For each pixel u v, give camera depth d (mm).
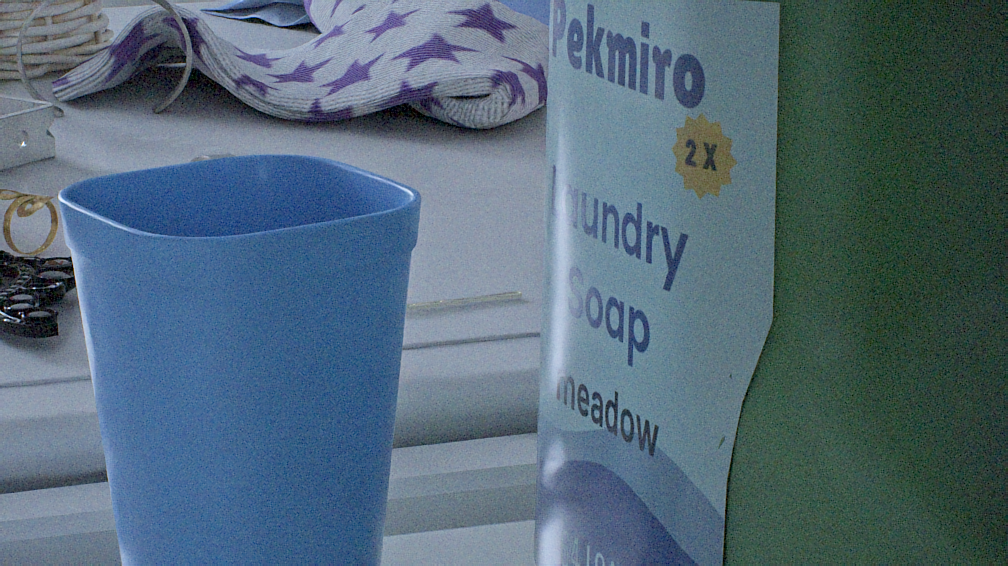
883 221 542
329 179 629
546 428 615
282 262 573
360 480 600
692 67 544
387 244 586
